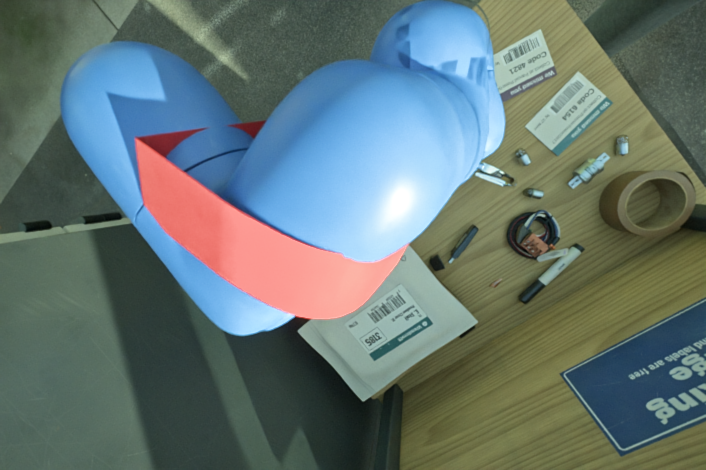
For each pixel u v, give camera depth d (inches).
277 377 20.22
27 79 66.12
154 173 4.84
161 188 4.93
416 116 3.72
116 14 59.51
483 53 7.46
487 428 16.66
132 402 12.98
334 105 3.64
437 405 21.02
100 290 14.83
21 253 13.21
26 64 65.41
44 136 68.35
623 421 12.43
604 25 34.33
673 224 17.66
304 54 54.69
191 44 58.02
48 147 68.73
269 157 4.03
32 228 14.55
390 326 19.84
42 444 10.23
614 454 11.72
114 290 15.36
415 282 19.06
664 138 18.44
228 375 17.43
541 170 20.01
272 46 55.40
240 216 4.24
